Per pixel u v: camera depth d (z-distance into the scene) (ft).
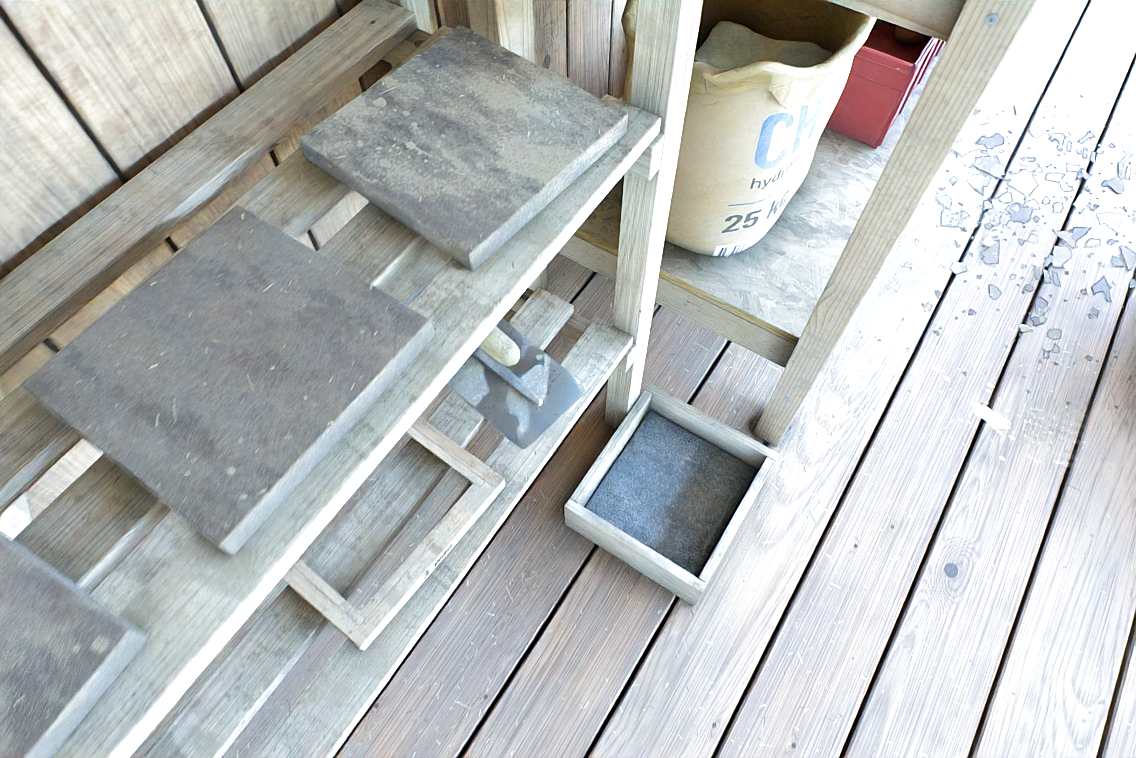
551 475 3.886
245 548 1.492
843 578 3.593
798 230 3.862
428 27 2.569
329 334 1.667
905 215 2.377
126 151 2.048
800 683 3.355
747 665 3.398
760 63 2.679
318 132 2.002
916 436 3.973
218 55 2.147
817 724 3.269
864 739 3.237
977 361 4.206
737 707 3.427
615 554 3.632
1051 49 5.592
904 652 3.418
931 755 3.202
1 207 1.836
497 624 3.504
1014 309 4.384
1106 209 4.774
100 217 1.952
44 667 1.313
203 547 1.495
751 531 3.720
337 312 1.698
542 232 1.906
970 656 3.405
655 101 2.097
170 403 1.582
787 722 3.274
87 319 2.200
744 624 3.491
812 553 3.789
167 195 1.989
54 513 1.535
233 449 1.525
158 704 1.350
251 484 1.485
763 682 3.359
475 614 3.529
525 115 2.026
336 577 2.642
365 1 2.418
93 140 2.009
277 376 1.613
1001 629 3.464
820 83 2.872
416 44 2.399
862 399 4.093
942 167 4.983
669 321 4.373
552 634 3.478
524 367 3.074
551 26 3.627
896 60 3.699
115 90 1.939
